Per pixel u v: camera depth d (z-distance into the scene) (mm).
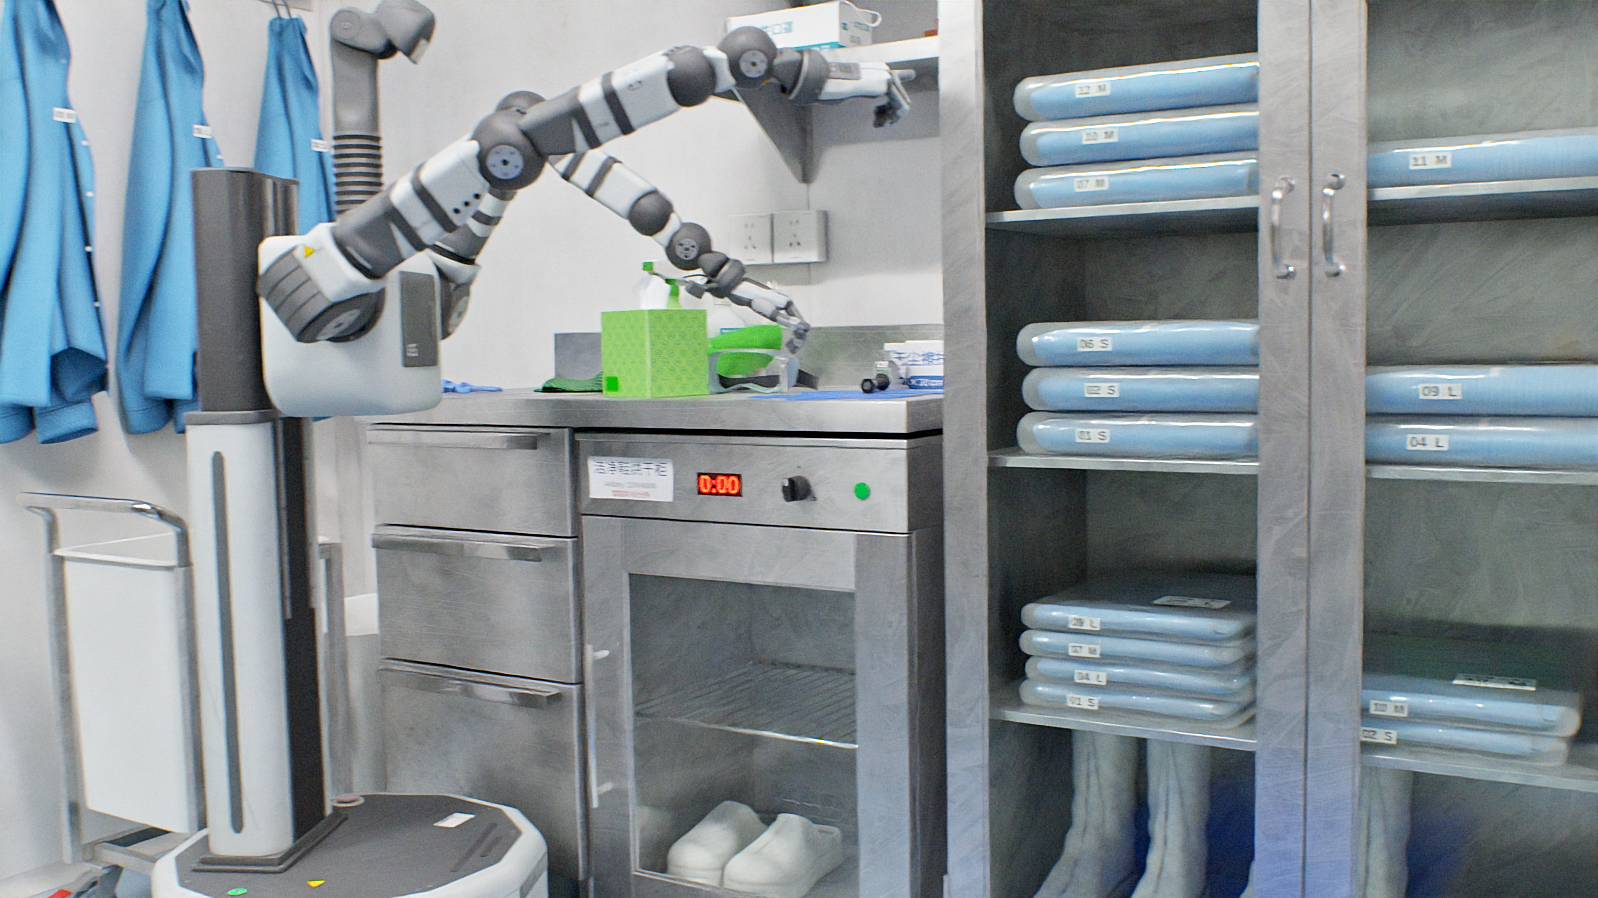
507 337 2874
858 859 1974
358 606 2848
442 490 2313
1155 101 1723
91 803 2335
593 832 2211
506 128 1656
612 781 2184
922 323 2401
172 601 2182
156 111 2584
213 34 2819
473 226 2121
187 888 1870
